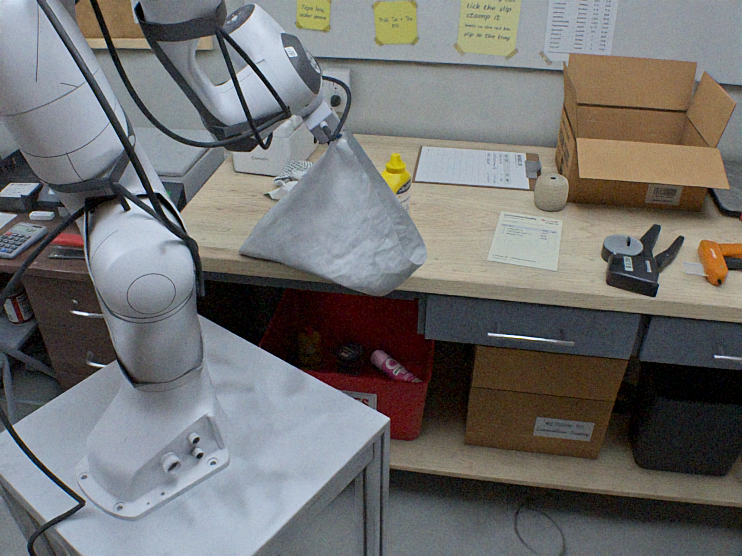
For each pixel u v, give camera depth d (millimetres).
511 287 1262
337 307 2019
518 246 1375
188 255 689
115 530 805
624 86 1614
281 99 896
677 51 1605
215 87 921
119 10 1799
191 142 793
